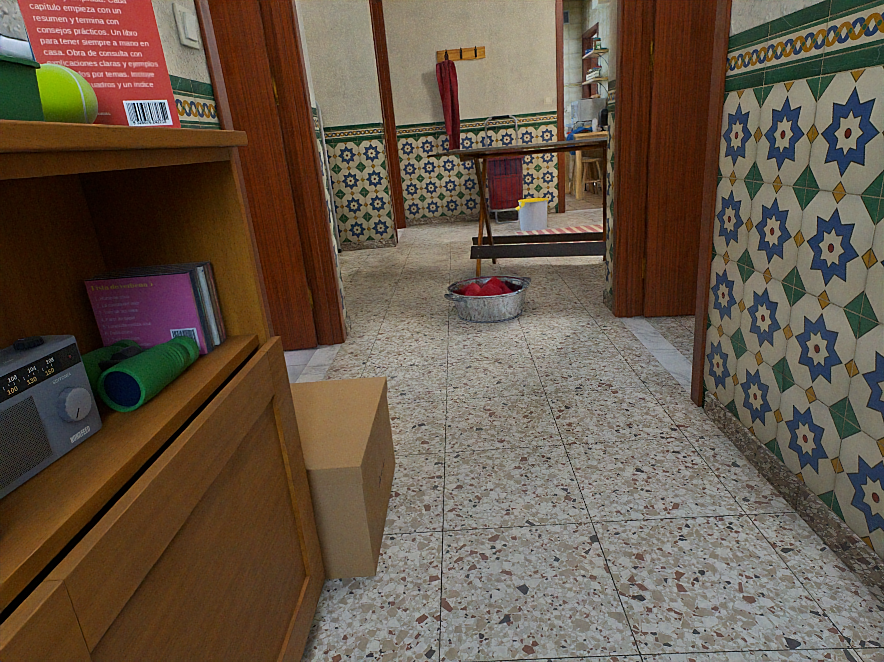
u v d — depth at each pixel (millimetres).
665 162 2272
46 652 392
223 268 858
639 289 2490
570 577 1097
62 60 636
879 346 953
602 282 3127
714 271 1539
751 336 1367
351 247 4788
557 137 5613
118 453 556
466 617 1027
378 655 968
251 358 818
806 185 1115
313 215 2339
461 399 1877
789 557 1104
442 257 4180
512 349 2273
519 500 1336
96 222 839
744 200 1353
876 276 947
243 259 853
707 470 1389
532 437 1605
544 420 1693
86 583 433
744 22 1303
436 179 5769
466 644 974
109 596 458
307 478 1066
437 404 1858
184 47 1242
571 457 1491
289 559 897
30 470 520
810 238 1113
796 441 1215
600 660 925
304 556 962
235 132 778
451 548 1201
